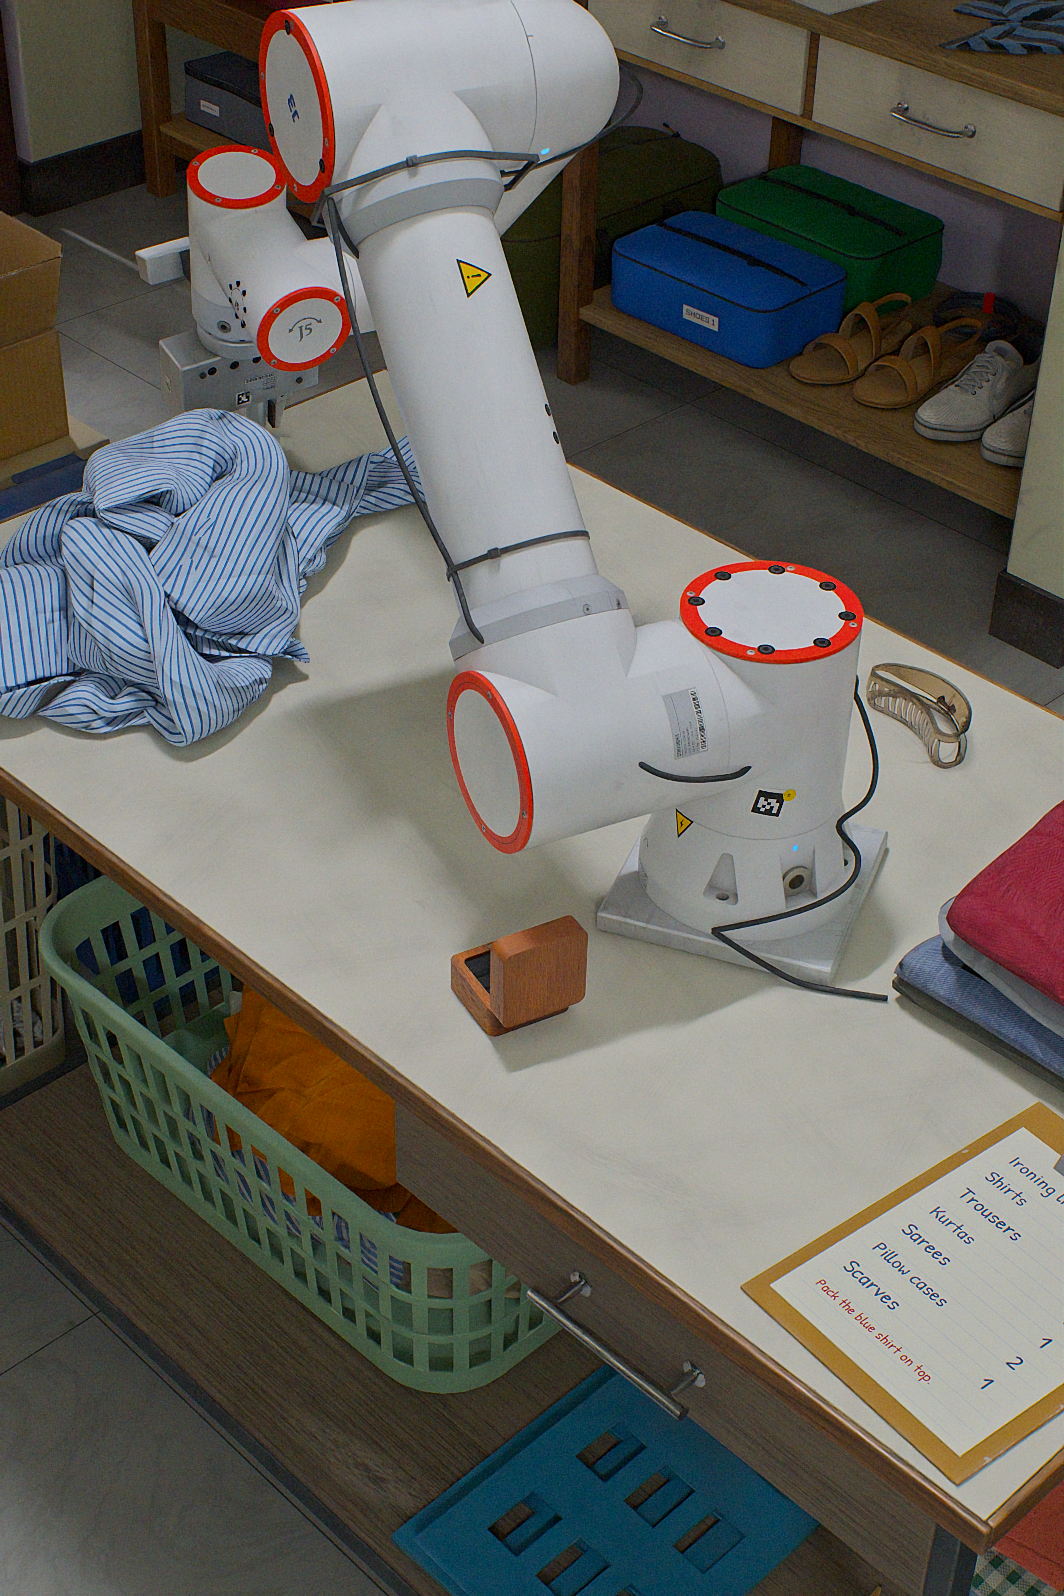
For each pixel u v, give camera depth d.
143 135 4.364
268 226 1.872
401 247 1.454
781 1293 1.342
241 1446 2.157
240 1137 1.985
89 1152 2.224
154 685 1.762
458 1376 1.986
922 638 3.263
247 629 1.818
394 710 1.803
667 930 1.579
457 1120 1.454
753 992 1.553
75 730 1.773
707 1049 1.509
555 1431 1.943
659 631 1.485
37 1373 2.218
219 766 1.741
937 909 1.626
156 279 2.041
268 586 1.809
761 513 3.528
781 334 3.591
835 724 1.509
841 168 3.963
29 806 1.714
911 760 1.765
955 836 1.692
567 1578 1.857
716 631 1.480
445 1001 1.540
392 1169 1.986
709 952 1.576
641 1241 1.377
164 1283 2.098
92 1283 2.110
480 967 1.534
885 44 3.087
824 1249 1.371
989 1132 1.451
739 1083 1.485
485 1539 1.862
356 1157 1.977
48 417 2.666
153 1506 2.103
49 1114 2.263
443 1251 1.833
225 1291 2.092
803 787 1.523
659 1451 1.938
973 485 3.334
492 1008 1.494
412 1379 1.996
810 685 1.474
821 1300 1.338
